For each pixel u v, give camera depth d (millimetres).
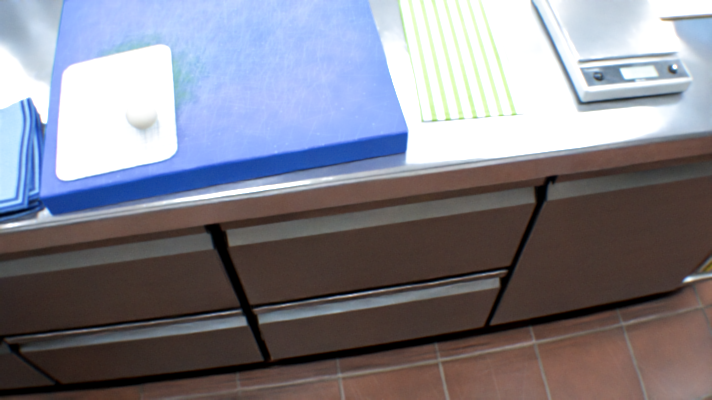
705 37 1059
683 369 1569
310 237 1047
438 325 1493
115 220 895
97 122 905
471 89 987
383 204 995
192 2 1040
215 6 1032
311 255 1100
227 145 879
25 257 963
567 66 996
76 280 1051
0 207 864
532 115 962
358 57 962
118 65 965
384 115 901
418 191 956
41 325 1183
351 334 1452
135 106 858
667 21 1079
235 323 1314
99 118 908
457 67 1011
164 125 898
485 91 984
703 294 1681
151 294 1135
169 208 894
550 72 1009
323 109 909
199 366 1492
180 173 862
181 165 863
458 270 1247
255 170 892
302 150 876
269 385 1582
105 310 1165
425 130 949
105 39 1000
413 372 1594
